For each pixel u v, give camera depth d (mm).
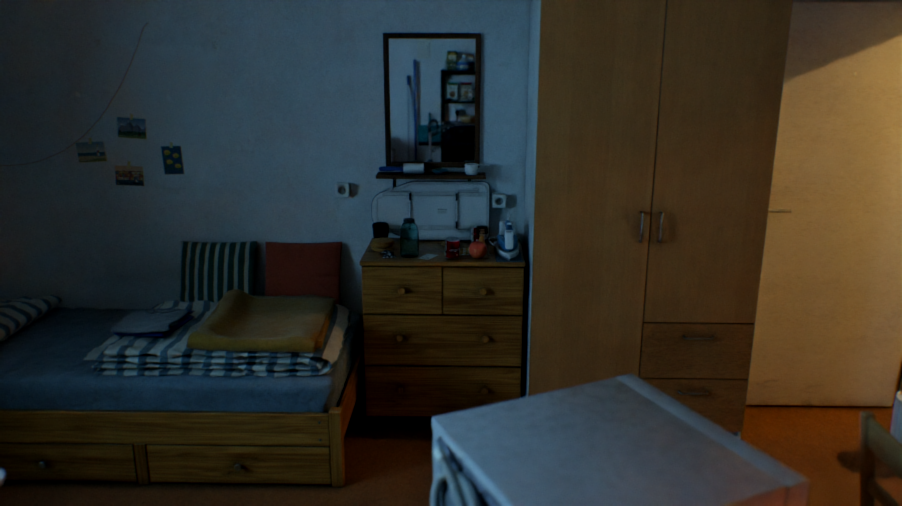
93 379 3074
